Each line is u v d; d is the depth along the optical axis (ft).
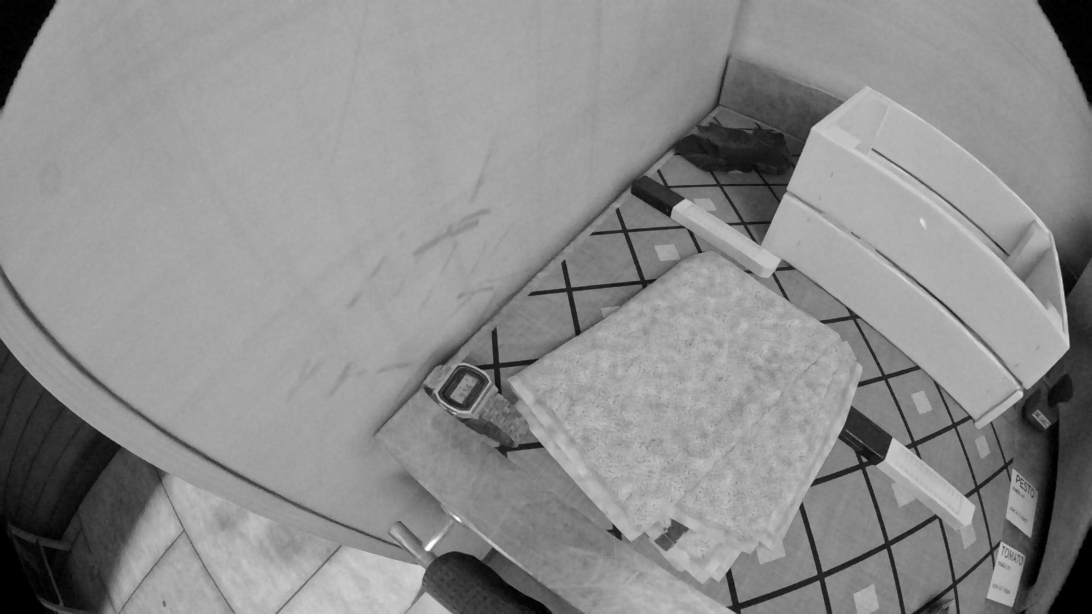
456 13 0.602
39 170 0.205
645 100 1.348
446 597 0.827
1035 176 1.007
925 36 1.104
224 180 0.450
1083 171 0.661
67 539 2.653
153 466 3.609
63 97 0.195
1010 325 0.722
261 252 0.554
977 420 0.914
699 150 1.691
